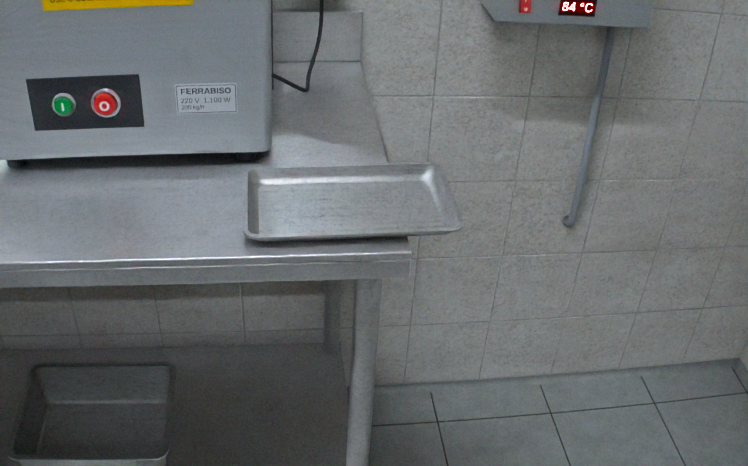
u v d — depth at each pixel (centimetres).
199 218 100.6
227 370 174.7
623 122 160.7
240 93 105.0
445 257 176.5
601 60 148.8
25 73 99.5
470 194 167.3
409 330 188.1
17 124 103.6
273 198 105.0
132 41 99.0
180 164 111.7
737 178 172.5
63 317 175.0
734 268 188.8
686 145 165.8
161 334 181.0
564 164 165.3
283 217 101.3
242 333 183.1
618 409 195.1
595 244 179.0
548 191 168.9
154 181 107.7
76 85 101.3
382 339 188.8
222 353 179.2
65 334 178.0
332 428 162.1
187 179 108.4
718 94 158.9
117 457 140.2
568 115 158.5
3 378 167.8
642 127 161.9
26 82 100.1
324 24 140.3
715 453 182.5
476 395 198.4
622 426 190.2
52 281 93.3
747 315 199.5
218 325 181.0
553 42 148.7
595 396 198.9
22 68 99.1
